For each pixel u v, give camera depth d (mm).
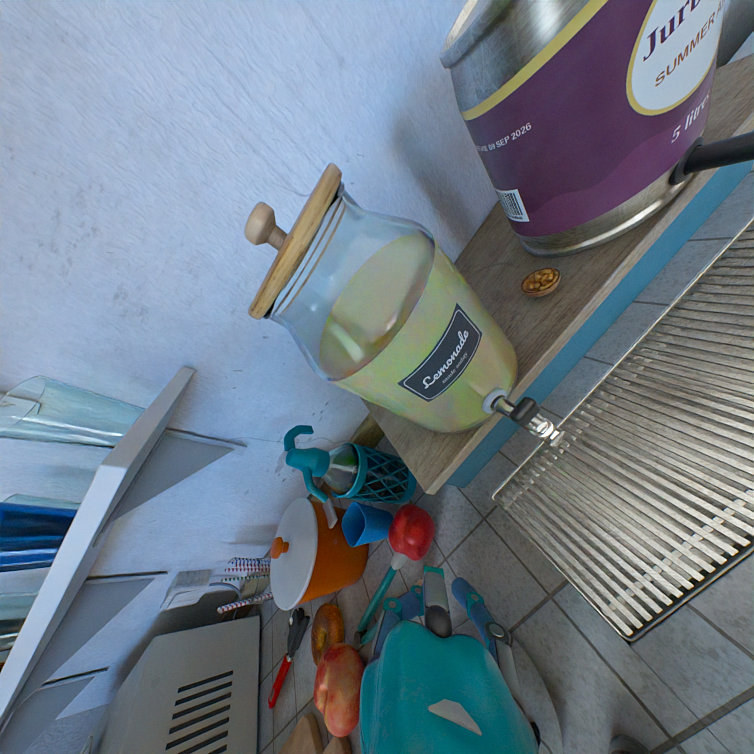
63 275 266
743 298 268
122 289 290
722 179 270
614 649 223
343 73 280
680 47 154
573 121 182
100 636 550
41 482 353
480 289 373
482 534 343
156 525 469
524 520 334
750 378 228
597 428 316
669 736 188
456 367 199
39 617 218
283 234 174
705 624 195
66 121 221
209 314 339
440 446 311
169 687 471
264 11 237
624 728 203
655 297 305
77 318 286
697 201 270
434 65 310
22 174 225
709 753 175
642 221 237
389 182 352
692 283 286
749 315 244
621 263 239
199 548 545
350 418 544
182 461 363
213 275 320
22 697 338
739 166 271
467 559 344
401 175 354
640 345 298
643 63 156
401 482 428
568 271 277
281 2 239
